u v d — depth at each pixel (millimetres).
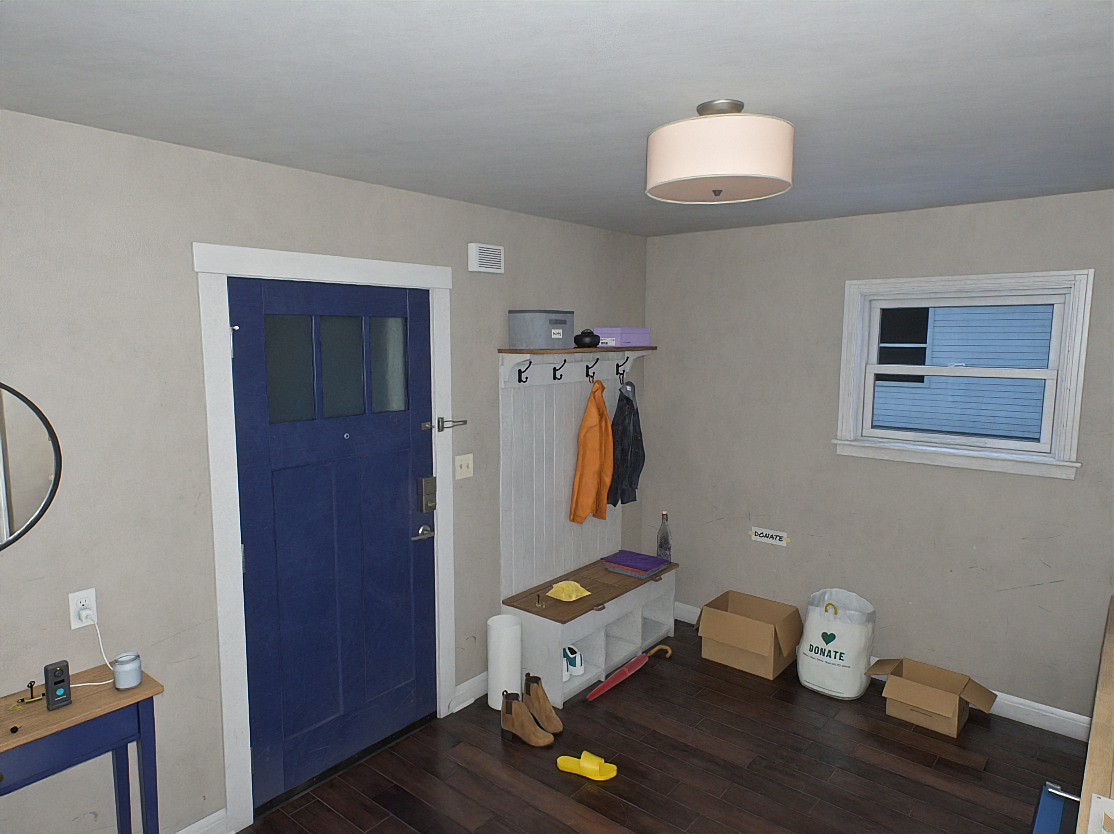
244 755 2651
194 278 2391
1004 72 1671
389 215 2973
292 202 2638
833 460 3877
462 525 3442
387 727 3185
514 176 2750
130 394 2270
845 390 3792
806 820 2723
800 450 3988
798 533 4040
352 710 3031
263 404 2612
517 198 3201
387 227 2970
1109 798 1477
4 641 2073
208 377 2435
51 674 1977
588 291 4069
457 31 1432
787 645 3806
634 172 2678
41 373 2086
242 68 1644
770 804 2811
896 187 2971
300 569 2796
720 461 4307
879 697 3634
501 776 2976
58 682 1992
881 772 3022
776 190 1943
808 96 1824
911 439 3688
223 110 1957
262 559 2658
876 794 2880
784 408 4024
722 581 4375
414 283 3076
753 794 2870
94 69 1666
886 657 3800
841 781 2958
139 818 2402
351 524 2949
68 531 2171
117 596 2289
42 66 1654
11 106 1953
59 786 2213
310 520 2812
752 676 3840
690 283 4325
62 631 2181
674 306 4409
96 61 1617
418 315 3132
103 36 1480
